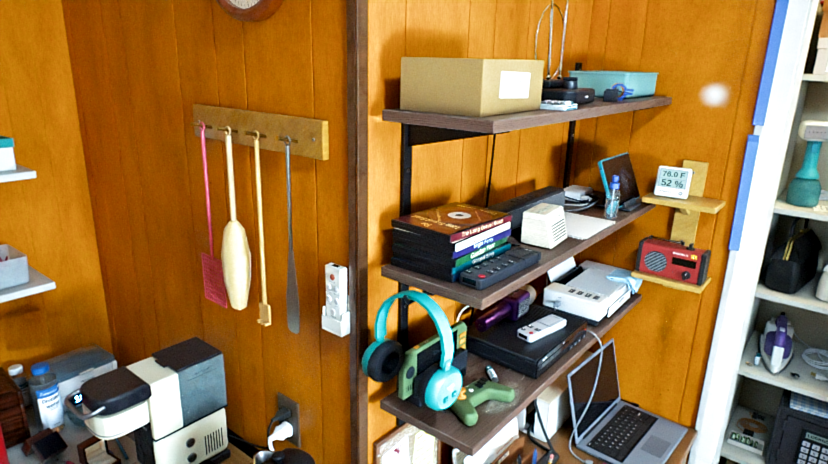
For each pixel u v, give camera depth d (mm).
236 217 1247
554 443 1549
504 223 1055
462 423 1043
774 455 2039
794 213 1817
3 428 1448
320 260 1093
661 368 1665
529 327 1281
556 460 1414
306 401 1226
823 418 1922
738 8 1356
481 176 1295
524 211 1260
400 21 982
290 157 1084
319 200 1057
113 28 1418
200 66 1211
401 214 1085
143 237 1562
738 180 1434
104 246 1749
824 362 2035
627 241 1649
